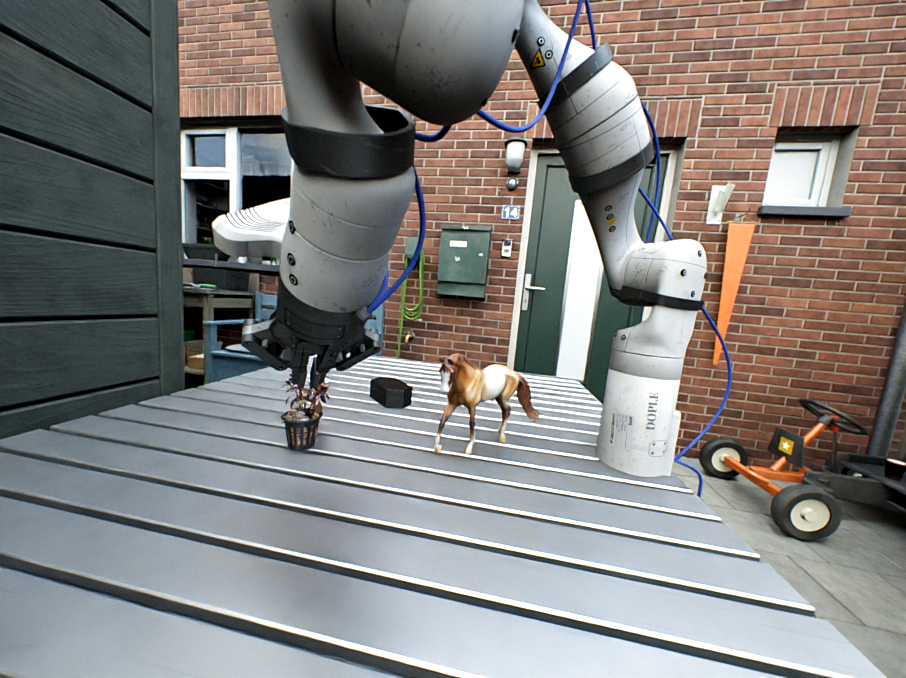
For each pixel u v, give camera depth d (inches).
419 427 21.70
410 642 8.12
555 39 13.01
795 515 55.46
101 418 18.98
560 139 14.80
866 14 69.48
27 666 6.96
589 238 90.45
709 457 74.82
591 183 15.04
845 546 55.03
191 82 102.32
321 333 9.87
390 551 10.96
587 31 79.83
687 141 78.28
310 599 9.02
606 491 15.83
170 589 8.96
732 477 76.46
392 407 24.94
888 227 72.76
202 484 13.67
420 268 90.81
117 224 23.12
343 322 9.73
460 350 94.96
